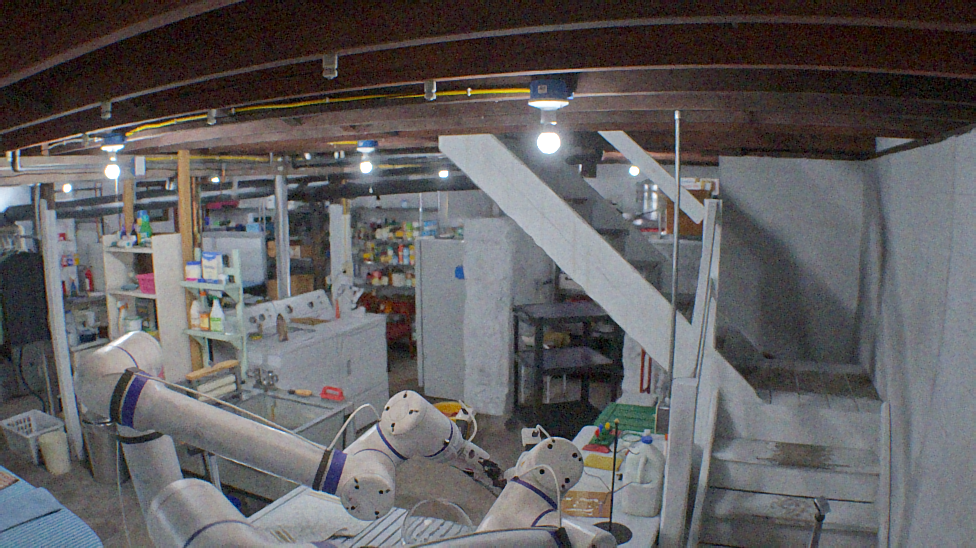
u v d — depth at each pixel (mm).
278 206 5189
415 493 4124
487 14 1020
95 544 1781
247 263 7966
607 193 6853
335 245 5777
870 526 2417
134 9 813
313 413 3356
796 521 2555
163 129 2508
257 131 2801
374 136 3487
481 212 5643
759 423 2989
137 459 1216
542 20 985
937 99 1387
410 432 1256
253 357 4338
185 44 1315
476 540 856
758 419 2988
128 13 820
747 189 4223
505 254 5338
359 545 2040
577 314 4731
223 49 1267
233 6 1241
